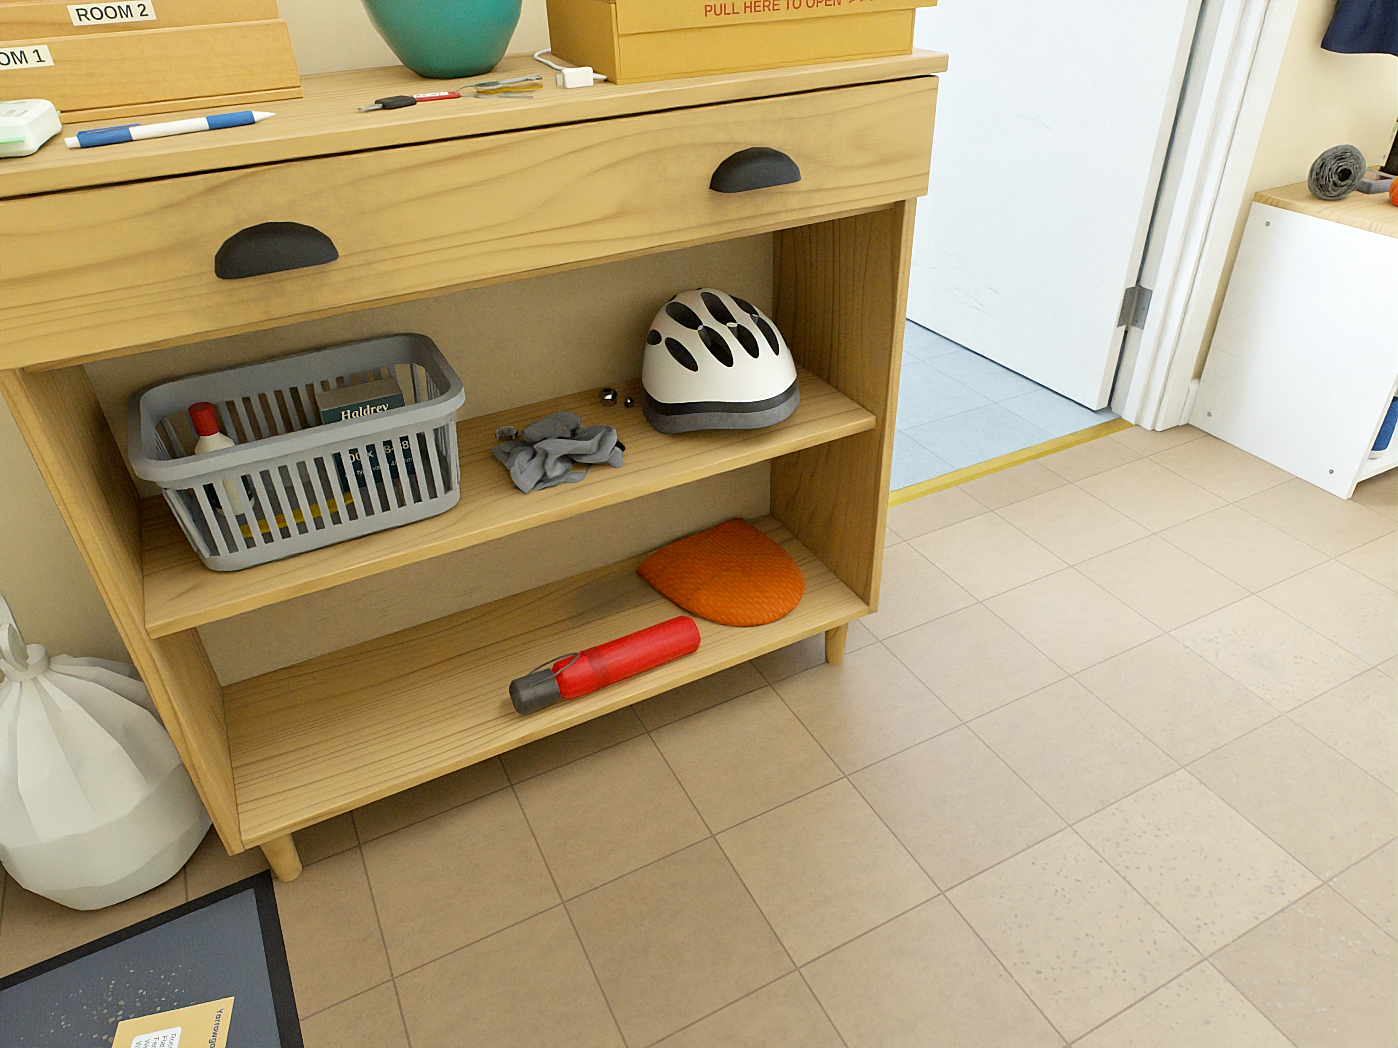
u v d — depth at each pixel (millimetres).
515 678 1200
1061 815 1141
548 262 826
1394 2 1503
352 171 719
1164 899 1044
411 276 778
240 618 1171
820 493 1331
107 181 652
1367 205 1586
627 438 1124
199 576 921
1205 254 1702
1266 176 1690
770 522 1474
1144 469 1788
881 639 1414
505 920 1048
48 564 1066
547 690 1128
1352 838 1101
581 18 862
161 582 915
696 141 833
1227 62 1554
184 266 699
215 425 957
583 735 1273
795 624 1270
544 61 927
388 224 750
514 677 1202
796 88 850
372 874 1103
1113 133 1739
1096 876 1070
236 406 999
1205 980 967
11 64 718
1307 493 1703
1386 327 1540
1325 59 1611
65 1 746
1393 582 1487
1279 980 964
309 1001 978
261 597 898
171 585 910
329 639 1244
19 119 645
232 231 702
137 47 748
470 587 1305
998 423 1955
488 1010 964
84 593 1100
